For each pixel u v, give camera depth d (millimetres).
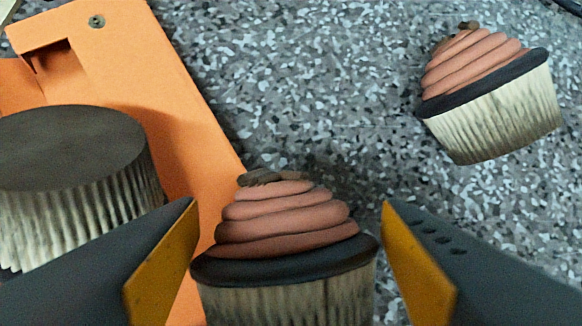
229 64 212
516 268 78
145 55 180
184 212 113
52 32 177
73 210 108
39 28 176
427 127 220
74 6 182
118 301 72
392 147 213
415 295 93
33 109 135
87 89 195
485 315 65
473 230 207
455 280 77
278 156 201
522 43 248
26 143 118
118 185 115
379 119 216
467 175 215
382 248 196
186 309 174
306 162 203
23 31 175
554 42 253
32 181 105
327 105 214
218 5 221
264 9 225
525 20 254
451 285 74
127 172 118
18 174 106
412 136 217
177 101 177
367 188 204
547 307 64
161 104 175
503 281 73
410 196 206
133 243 89
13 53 195
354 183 204
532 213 215
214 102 204
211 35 215
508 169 220
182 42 211
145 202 130
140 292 78
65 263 78
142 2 188
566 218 217
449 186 212
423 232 98
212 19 218
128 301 73
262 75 213
